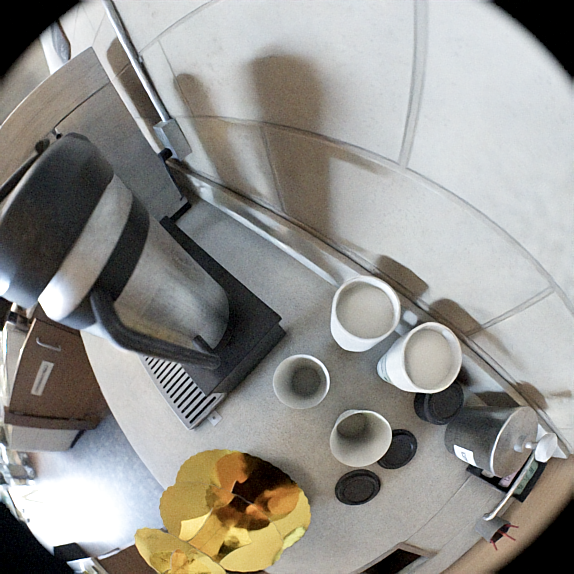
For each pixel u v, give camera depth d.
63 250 0.093
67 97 0.170
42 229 0.073
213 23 0.110
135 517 0.837
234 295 0.405
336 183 0.265
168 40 0.149
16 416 0.458
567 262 0.077
